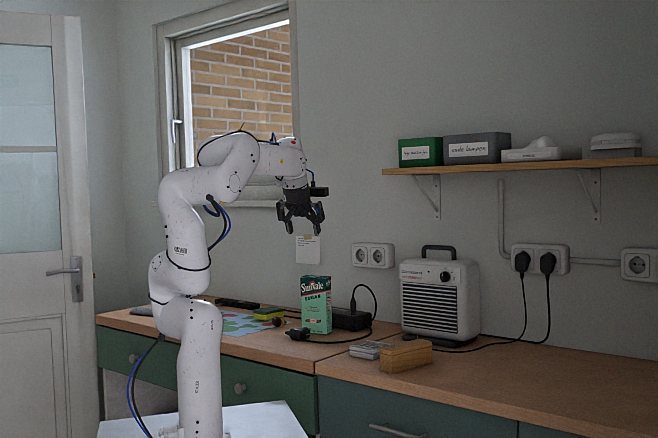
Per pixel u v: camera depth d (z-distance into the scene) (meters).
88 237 2.585
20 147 2.468
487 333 1.898
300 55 2.323
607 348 1.674
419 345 1.602
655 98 1.565
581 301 1.711
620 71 1.614
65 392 2.572
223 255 2.673
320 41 2.257
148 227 3.021
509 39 1.800
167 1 2.823
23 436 2.502
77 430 2.590
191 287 1.364
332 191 2.261
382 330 2.006
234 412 1.600
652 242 1.588
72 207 2.554
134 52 3.012
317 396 1.699
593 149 1.532
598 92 1.652
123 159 3.127
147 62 2.949
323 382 1.668
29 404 2.508
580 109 1.684
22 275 2.481
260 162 1.586
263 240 2.508
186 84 2.922
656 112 1.565
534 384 1.441
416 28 1.997
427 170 1.780
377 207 2.136
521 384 1.443
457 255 1.949
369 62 2.123
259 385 1.824
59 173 2.528
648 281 1.564
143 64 2.970
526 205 1.796
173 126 2.884
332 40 2.221
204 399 1.378
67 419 2.573
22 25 2.453
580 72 1.678
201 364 1.372
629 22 1.593
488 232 1.877
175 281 1.366
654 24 1.557
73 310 2.568
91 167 3.020
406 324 1.874
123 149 3.122
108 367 2.364
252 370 1.840
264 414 1.580
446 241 1.971
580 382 1.445
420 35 1.989
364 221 2.175
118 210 3.128
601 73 1.644
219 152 1.443
